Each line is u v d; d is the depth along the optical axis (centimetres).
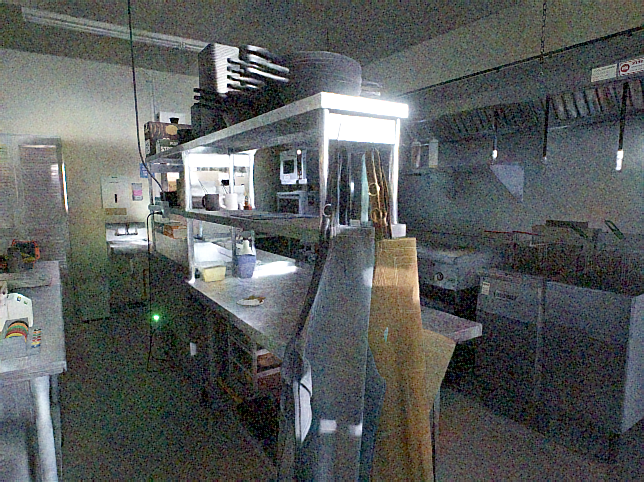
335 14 332.8
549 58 257.2
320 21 347.8
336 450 114.4
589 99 267.5
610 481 197.4
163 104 492.0
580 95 269.6
